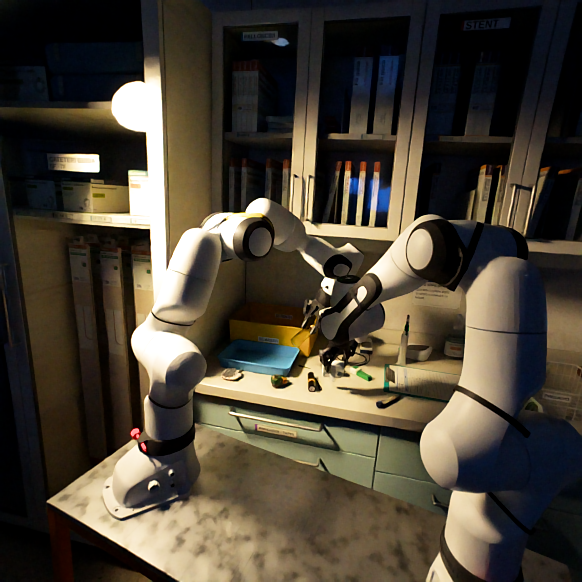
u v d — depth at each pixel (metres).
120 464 0.811
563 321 1.479
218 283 1.455
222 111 1.237
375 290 0.760
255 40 1.166
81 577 1.412
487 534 0.524
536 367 0.487
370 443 1.137
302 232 0.964
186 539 0.714
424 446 0.525
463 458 0.479
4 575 1.416
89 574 1.423
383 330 1.640
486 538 0.524
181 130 1.074
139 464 0.789
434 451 0.503
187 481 0.831
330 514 0.789
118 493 0.774
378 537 0.741
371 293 0.767
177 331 0.820
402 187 1.154
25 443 1.388
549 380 1.363
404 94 1.095
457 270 0.539
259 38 1.162
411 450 1.110
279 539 0.724
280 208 0.909
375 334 1.653
